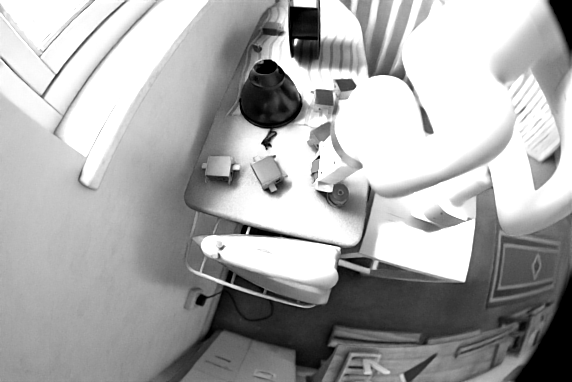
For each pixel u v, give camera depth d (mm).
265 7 919
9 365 84
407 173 142
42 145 202
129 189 379
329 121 430
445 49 88
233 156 477
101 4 336
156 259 499
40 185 205
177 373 563
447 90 96
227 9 574
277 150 461
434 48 97
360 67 513
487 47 56
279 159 452
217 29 553
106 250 335
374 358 498
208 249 293
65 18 285
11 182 163
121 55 376
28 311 164
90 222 297
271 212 410
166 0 468
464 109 85
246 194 435
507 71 51
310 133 439
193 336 861
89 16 323
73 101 353
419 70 118
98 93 336
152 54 344
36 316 176
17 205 172
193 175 478
